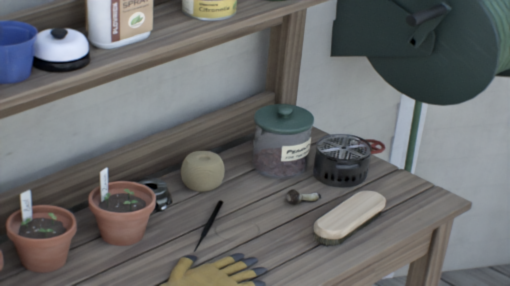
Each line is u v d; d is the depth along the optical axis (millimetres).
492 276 3180
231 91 2266
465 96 2242
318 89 2471
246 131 2269
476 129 2879
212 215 2022
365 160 2115
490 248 3179
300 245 1973
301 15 2167
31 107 1838
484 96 2815
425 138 2857
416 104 2664
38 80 1678
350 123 2628
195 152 2098
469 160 2944
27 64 1660
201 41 1848
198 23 1874
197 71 2172
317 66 2431
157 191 2021
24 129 1944
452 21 2182
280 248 1963
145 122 2139
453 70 2234
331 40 2410
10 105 1639
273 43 2209
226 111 2196
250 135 2396
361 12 2316
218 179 2085
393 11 2256
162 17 1886
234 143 2372
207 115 2179
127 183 1957
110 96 2036
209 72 2196
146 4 1770
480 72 2190
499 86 2799
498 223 3120
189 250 1944
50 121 1976
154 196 1924
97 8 1730
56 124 1989
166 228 1996
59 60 1691
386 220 2051
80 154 2062
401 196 2121
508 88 2809
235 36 2091
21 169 1982
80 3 1805
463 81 2229
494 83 2790
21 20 1742
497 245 3179
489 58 2160
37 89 1659
